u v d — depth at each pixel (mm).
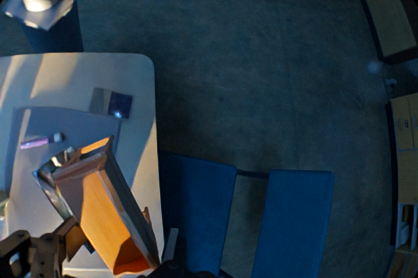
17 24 939
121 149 415
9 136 338
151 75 450
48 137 357
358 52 1961
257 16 1515
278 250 557
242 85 1402
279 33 1572
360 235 1717
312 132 1581
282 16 1609
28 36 419
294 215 548
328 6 1875
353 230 1681
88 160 141
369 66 2013
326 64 1730
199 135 1266
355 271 1674
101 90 411
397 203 1905
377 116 1962
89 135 393
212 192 761
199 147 1259
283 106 1504
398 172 1877
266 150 1417
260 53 1483
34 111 358
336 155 1659
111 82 419
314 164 1559
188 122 1251
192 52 1302
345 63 1841
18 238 110
